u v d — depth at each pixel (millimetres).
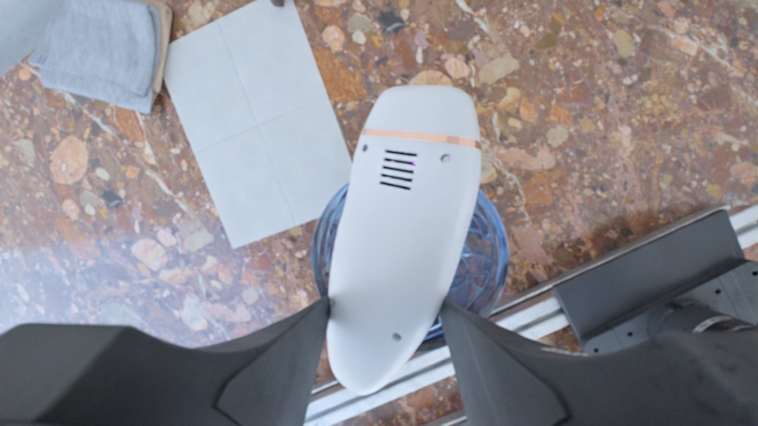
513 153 311
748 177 292
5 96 359
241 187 344
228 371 56
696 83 286
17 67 352
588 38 290
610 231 311
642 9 282
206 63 329
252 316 364
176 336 378
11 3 345
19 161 368
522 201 316
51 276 386
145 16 299
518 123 306
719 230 259
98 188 362
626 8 283
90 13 316
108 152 355
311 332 110
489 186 317
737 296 255
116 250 371
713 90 285
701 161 294
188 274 365
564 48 293
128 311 381
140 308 378
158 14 309
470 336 95
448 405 355
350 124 323
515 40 297
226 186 346
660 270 268
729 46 279
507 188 316
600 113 298
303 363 101
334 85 319
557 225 316
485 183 317
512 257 325
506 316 297
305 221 342
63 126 356
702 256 263
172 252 364
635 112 294
